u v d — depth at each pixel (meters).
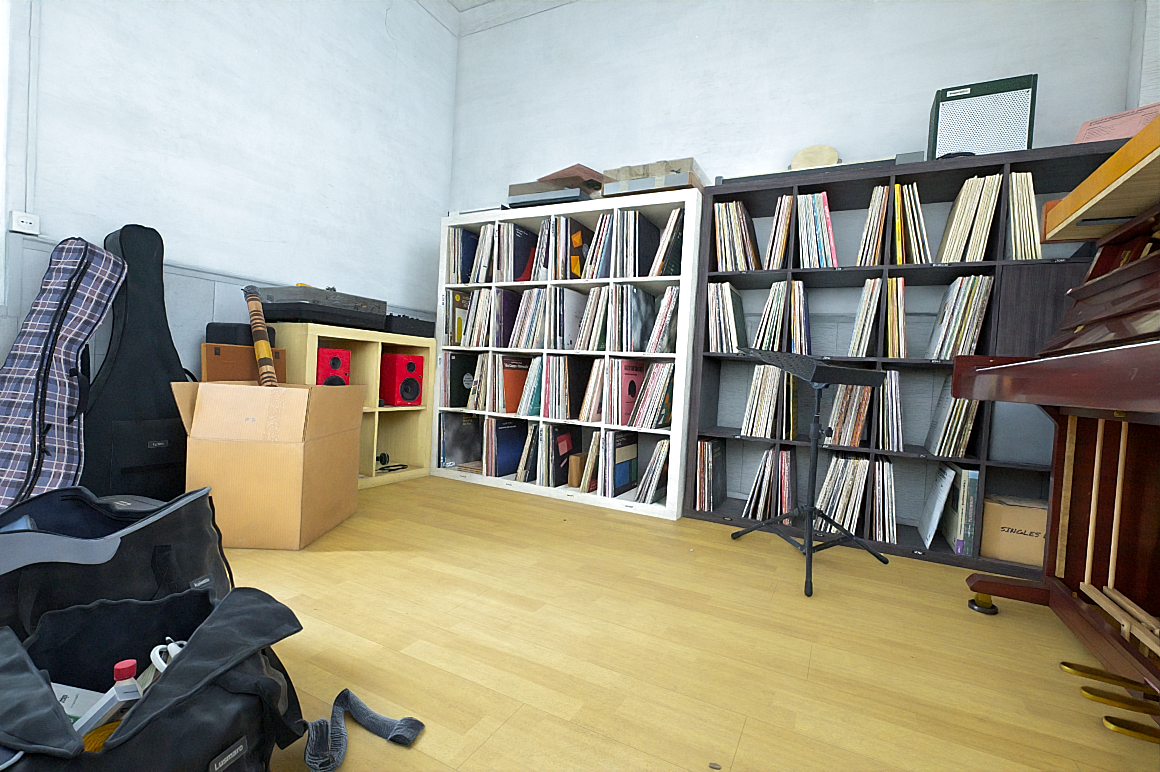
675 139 2.838
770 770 0.846
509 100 3.345
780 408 2.195
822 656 1.216
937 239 2.290
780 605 1.486
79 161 1.876
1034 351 1.813
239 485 1.671
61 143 1.831
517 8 3.285
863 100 2.423
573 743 0.882
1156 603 1.373
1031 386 0.933
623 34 2.980
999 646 1.316
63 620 0.791
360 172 2.927
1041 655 1.282
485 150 3.433
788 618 1.406
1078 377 0.745
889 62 2.375
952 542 1.992
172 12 2.096
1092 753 0.933
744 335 2.508
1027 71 2.149
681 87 2.823
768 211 2.506
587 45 3.087
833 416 2.113
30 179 1.761
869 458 2.059
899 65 2.357
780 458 2.207
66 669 0.815
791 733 0.940
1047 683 1.156
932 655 1.251
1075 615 1.281
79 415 1.658
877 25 2.397
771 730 0.945
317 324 2.289
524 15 3.281
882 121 2.388
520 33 3.307
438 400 2.961
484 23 3.415
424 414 2.929
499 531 2.016
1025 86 1.917
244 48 2.344
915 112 2.329
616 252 2.481
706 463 2.351
